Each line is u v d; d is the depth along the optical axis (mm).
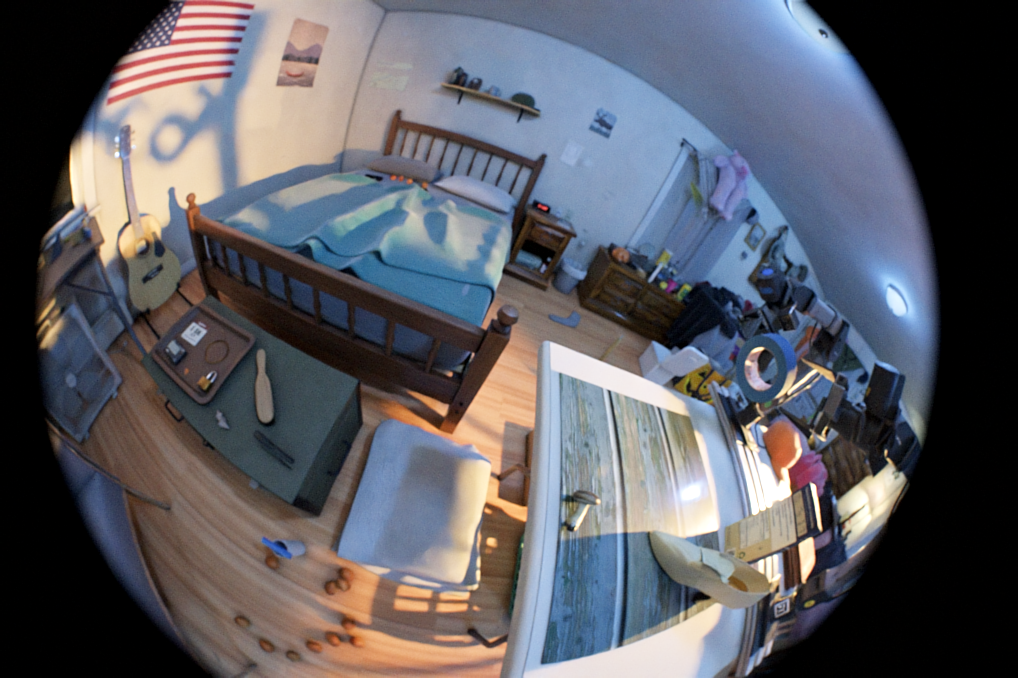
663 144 1672
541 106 1727
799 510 122
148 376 474
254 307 818
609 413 417
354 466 791
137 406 356
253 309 828
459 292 924
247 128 921
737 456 413
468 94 1738
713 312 1700
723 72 571
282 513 537
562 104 1681
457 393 847
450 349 839
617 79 1406
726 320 1611
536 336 1769
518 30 1262
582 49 1290
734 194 1513
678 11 340
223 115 663
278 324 846
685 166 1748
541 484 292
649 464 352
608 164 1937
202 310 572
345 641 272
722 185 1525
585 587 182
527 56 1432
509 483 954
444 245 1112
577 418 386
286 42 657
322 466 559
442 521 633
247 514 458
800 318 2166
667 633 108
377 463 730
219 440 383
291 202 1014
